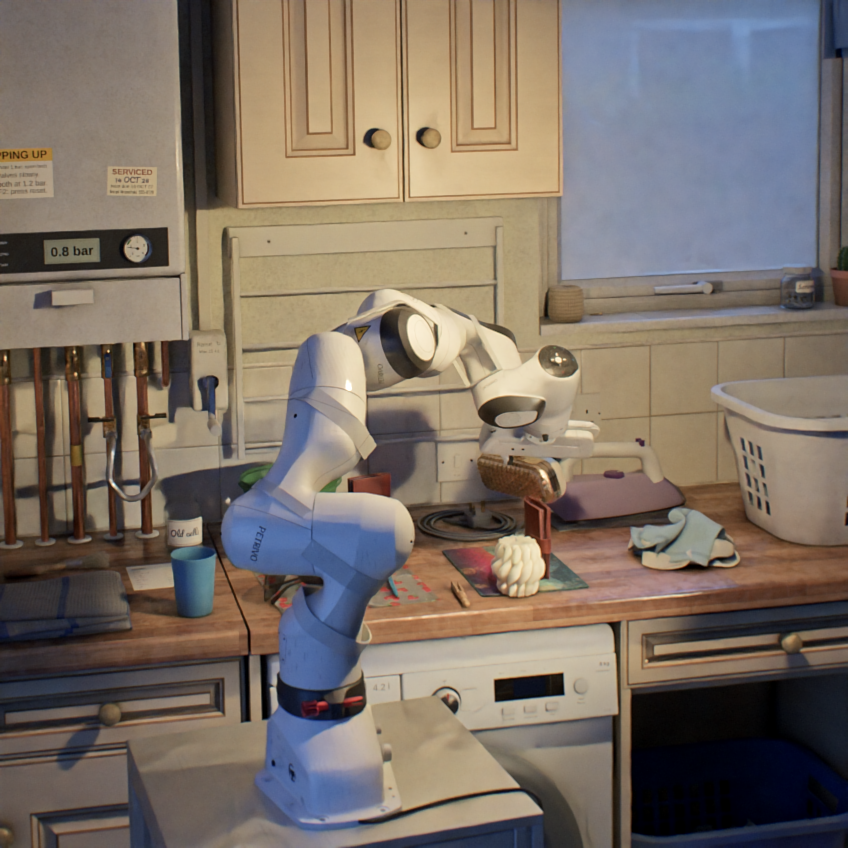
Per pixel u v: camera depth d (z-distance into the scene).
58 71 2.572
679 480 3.194
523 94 2.709
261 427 3.011
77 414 2.869
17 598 2.528
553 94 2.720
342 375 2.086
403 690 2.485
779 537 2.815
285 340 3.002
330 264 3.003
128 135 2.605
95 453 2.955
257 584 2.628
